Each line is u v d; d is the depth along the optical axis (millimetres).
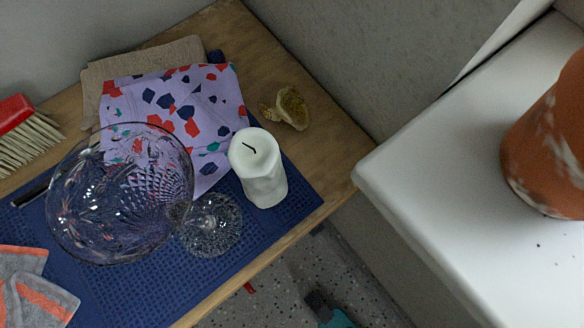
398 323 1020
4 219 346
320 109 389
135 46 425
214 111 359
